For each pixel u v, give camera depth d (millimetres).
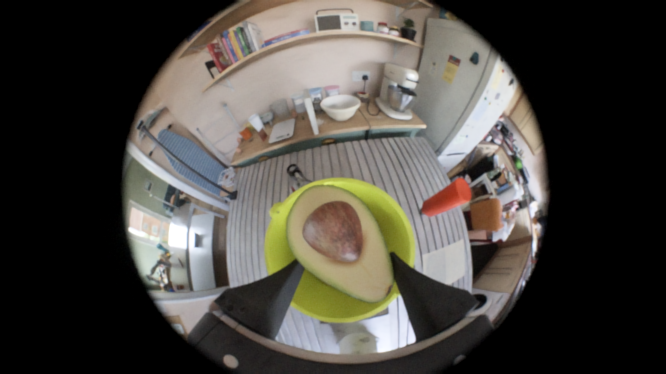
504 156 512
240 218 509
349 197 94
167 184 1218
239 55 205
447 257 328
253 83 504
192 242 927
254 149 642
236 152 672
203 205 1607
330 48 407
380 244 80
